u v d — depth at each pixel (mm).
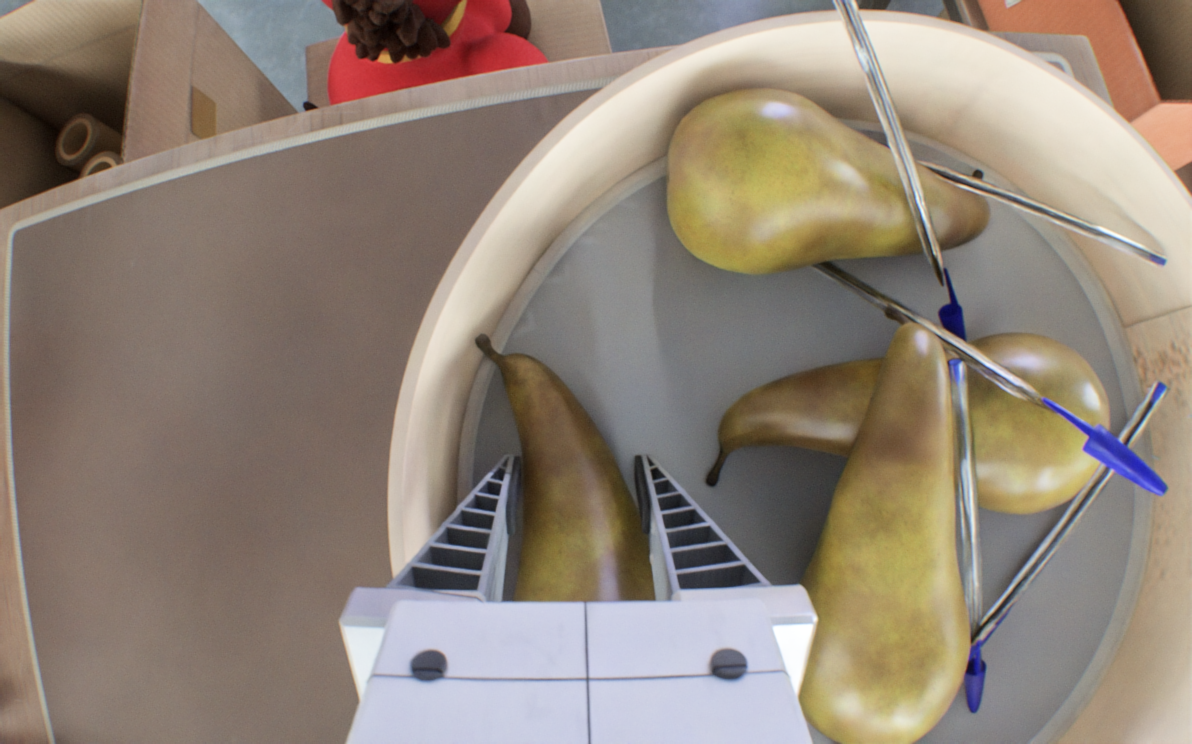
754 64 201
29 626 259
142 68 457
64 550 261
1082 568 223
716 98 197
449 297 181
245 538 256
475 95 270
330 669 250
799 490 233
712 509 234
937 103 219
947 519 168
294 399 260
